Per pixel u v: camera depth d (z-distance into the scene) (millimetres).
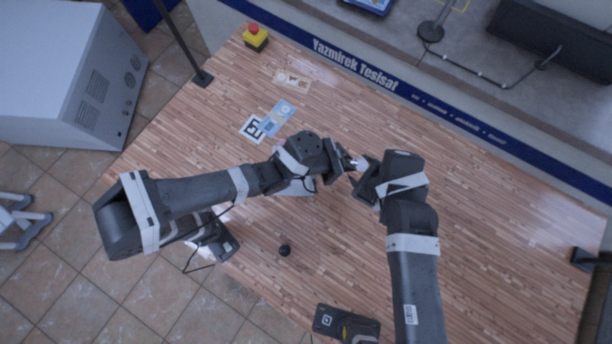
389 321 662
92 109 1358
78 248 1442
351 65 967
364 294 680
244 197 440
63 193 1532
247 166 444
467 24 790
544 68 743
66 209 1505
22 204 1481
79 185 1548
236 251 706
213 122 821
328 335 641
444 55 745
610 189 795
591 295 1412
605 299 1352
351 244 717
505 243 726
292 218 735
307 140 453
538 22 693
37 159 1592
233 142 802
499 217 747
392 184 381
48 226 1474
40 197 1523
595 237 735
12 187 1537
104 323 1335
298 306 669
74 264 1417
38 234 1460
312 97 855
